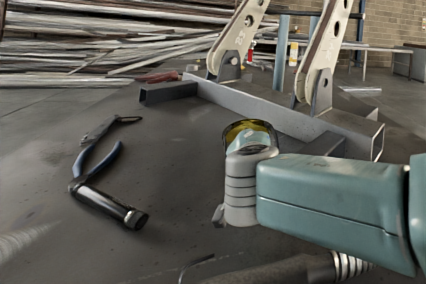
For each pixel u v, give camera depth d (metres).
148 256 0.302
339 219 0.185
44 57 3.521
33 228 0.325
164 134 0.616
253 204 0.245
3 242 0.302
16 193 0.382
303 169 0.221
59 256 0.292
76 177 0.416
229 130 0.601
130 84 1.015
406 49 5.914
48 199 0.376
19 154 0.480
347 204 0.184
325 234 0.189
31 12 4.243
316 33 0.732
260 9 1.083
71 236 0.319
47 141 0.534
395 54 6.602
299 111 0.670
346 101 1.067
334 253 0.297
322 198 0.197
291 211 0.210
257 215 0.234
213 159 0.526
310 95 0.655
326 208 0.193
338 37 0.796
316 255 0.325
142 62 3.629
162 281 0.275
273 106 0.717
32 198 0.375
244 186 0.249
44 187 0.400
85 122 0.640
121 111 0.732
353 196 0.183
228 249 0.322
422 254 0.145
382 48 5.743
